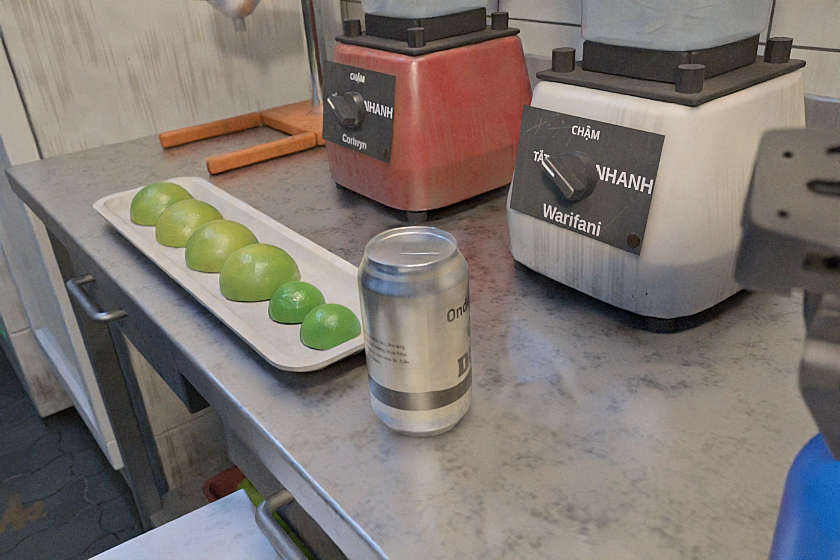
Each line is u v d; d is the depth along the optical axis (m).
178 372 0.730
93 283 0.939
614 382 0.492
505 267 0.652
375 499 0.408
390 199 0.754
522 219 0.599
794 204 0.188
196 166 0.965
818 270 0.191
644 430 0.447
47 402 1.829
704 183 0.496
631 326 0.553
